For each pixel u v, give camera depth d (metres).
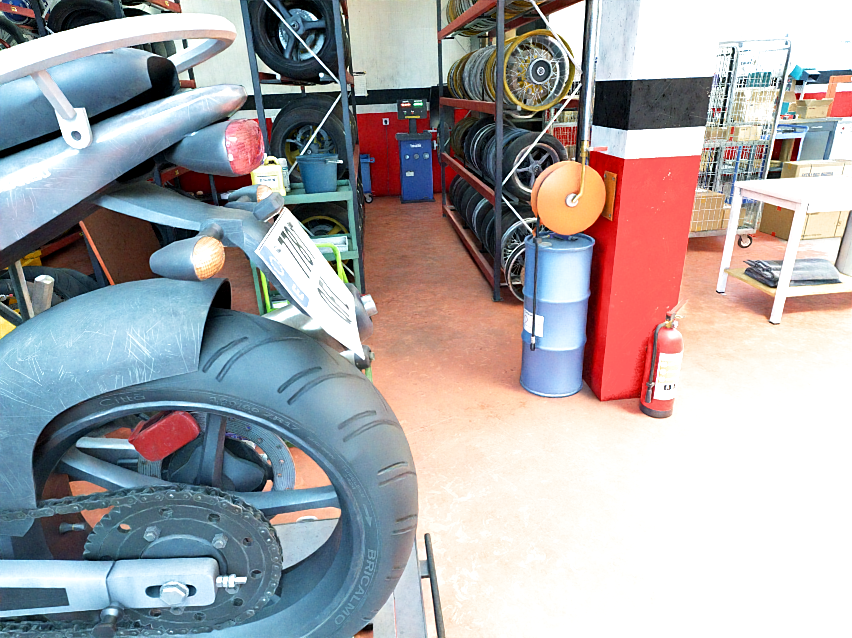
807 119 7.351
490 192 3.850
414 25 7.146
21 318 0.798
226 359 0.618
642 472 2.177
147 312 0.597
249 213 0.646
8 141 0.481
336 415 0.657
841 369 2.862
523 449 2.345
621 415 2.552
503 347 3.259
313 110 3.654
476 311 3.793
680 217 2.336
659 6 2.000
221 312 0.678
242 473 0.826
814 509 1.957
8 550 0.682
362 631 1.587
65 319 0.595
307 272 0.642
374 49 7.206
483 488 2.128
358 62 7.246
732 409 2.561
